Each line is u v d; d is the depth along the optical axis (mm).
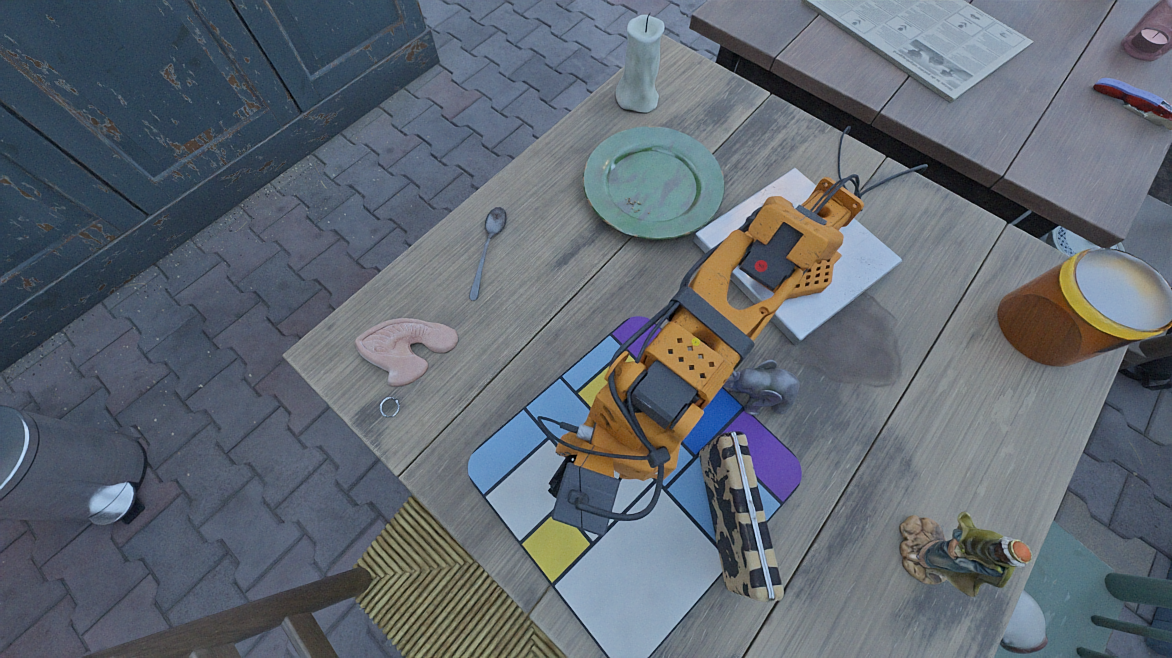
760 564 376
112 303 1415
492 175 1603
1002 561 371
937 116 708
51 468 998
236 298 1420
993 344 551
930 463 497
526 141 1664
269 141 1509
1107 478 1202
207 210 1491
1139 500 1181
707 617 442
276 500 1190
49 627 1082
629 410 318
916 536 462
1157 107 687
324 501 1189
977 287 581
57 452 1011
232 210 1551
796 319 544
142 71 1171
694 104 707
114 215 1309
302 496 1194
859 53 764
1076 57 758
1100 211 638
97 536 1159
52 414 1281
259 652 1062
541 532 469
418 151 1648
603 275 590
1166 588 642
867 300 574
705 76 730
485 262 598
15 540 1161
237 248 1491
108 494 1130
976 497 484
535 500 481
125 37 1110
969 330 558
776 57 762
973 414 518
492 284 586
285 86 1460
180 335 1372
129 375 1324
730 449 413
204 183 1436
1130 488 1193
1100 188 653
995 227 616
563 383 530
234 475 1215
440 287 584
